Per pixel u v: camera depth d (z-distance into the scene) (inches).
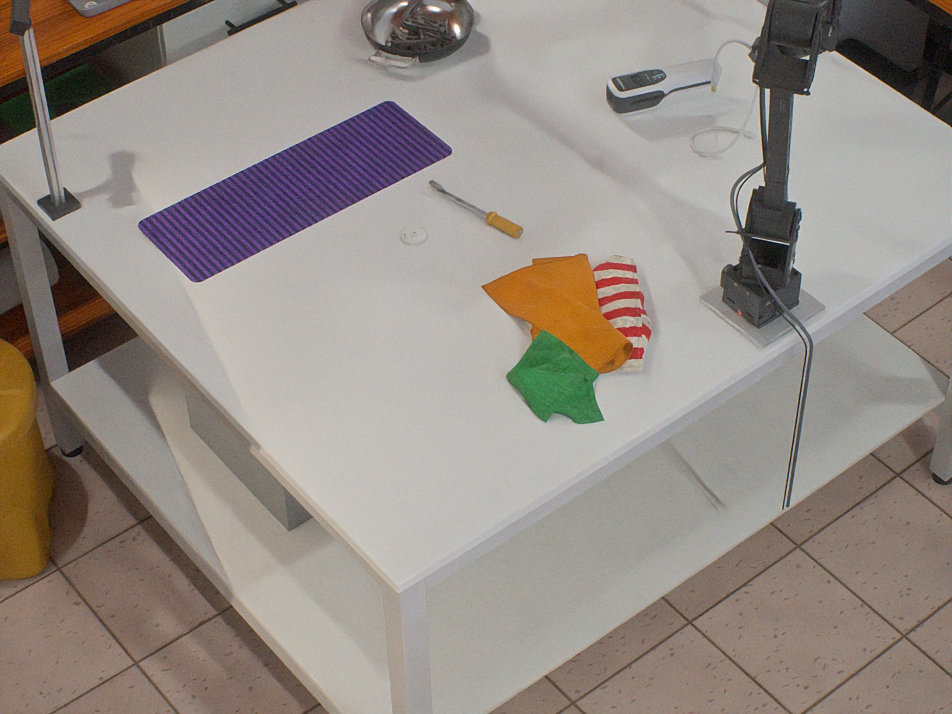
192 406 148.99
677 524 144.09
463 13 150.30
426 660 119.70
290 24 151.42
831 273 130.14
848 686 144.46
